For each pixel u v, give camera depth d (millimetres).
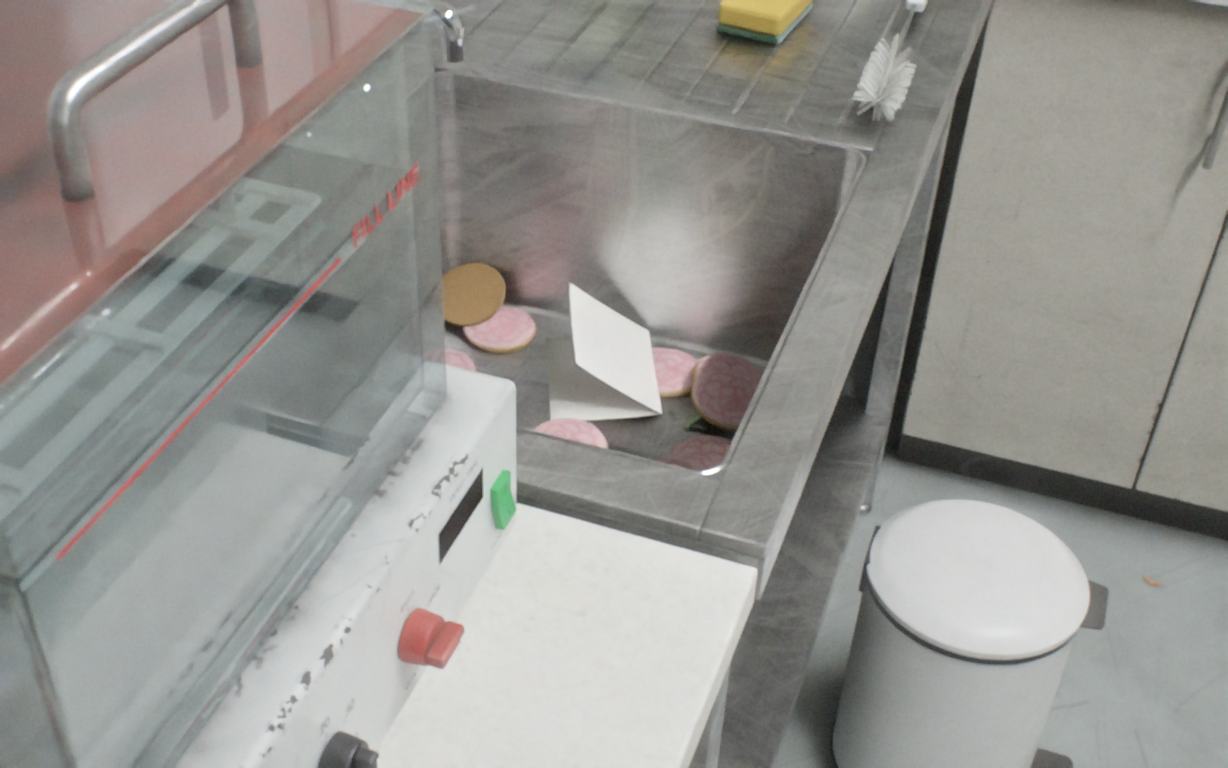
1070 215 1971
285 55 664
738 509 964
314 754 705
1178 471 2144
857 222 1254
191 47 668
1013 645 1590
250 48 614
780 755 1913
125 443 562
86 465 541
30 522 516
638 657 861
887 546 1693
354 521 765
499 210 1538
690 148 1418
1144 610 2134
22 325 470
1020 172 1960
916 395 2230
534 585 905
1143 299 2005
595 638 872
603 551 930
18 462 502
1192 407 2075
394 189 710
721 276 1485
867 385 2545
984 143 1955
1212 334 1998
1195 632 2102
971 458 2336
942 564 1653
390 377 761
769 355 1518
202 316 570
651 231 1485
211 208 580
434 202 774
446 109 1488
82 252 504
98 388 536
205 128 577
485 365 1512
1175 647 2078
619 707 831
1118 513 2297
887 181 1311
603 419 1446
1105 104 1867
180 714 631
